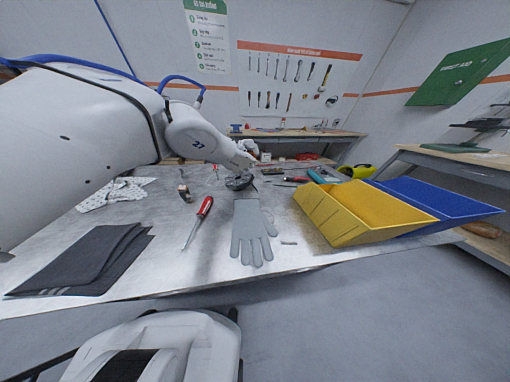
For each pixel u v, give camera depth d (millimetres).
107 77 118
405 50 1438
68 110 81
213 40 1329
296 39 1412
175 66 1436
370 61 1658
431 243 293
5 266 230
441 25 1191
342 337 632
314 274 878
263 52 1441
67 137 77
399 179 385
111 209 368
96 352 389
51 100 78
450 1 1131
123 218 338
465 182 1167
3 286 205
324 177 522
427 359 580
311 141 1861
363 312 714
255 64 1508
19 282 210
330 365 560
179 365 409
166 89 1576
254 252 256
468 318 703
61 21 1123
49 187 67
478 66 975
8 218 56
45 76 86
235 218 337
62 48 1232
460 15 1094
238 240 280
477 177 834
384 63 1634
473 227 961
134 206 382
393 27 1450
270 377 531
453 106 1181
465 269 931
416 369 557
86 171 83
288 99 1845
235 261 247
